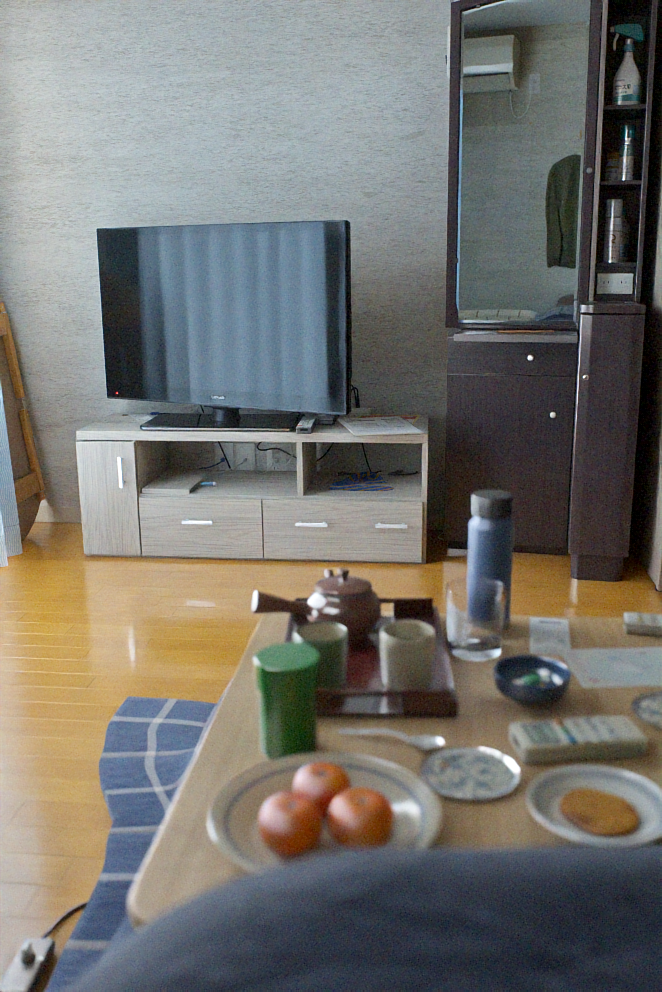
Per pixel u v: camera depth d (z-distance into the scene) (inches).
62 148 123.88
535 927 19.27
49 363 131.30
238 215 123.81
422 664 45.77
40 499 132.32
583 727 41.97
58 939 51.74
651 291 110.56
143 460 119.50
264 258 111.45
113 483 117.34
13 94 122.77
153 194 124.21
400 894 20.16
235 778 37.77
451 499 119.65
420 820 35.28
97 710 78.83
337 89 118.74
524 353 113.12
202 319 117.31
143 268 119.63
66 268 127.77
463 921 19.42
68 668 87.12
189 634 95.00
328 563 117.16
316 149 120.79
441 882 20.56
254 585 109.36
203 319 117.24
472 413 116.37
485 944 18.85
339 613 51.96
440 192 120.60
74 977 47.15
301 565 116.47
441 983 17.92
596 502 106.55
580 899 20.01
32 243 127.38
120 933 32.38
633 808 36.35
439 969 18.25
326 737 43.14
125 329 123.08
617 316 101.18
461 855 21.92
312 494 117.03
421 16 115.66
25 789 66.86
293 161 121.44
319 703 44.86
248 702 46.66
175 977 18.16
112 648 91.67
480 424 116.46
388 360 126.56
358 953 18.61
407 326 125.20
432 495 130.54
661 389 105.28
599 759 40.84
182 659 88.99
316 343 110.85
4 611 101.62
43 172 124.89
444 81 117.26
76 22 119.78
